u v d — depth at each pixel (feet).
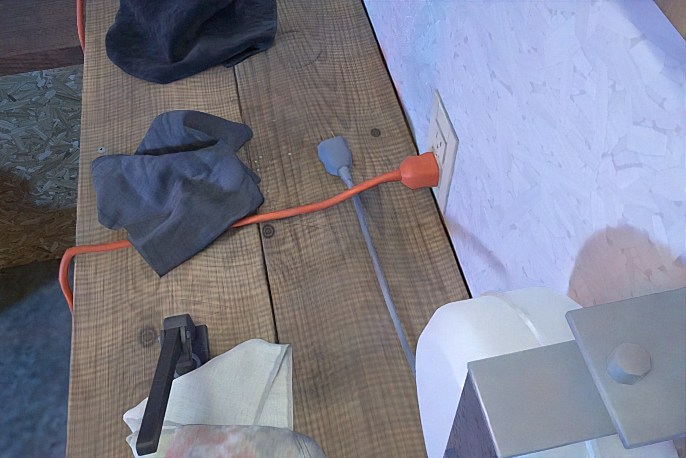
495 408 0.685
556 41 1.166
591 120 1.093
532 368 0.710
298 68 2.662
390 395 1.844
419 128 2.306
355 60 2.683
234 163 2.178
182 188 2.187
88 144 2.439
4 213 5.640
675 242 0.921
